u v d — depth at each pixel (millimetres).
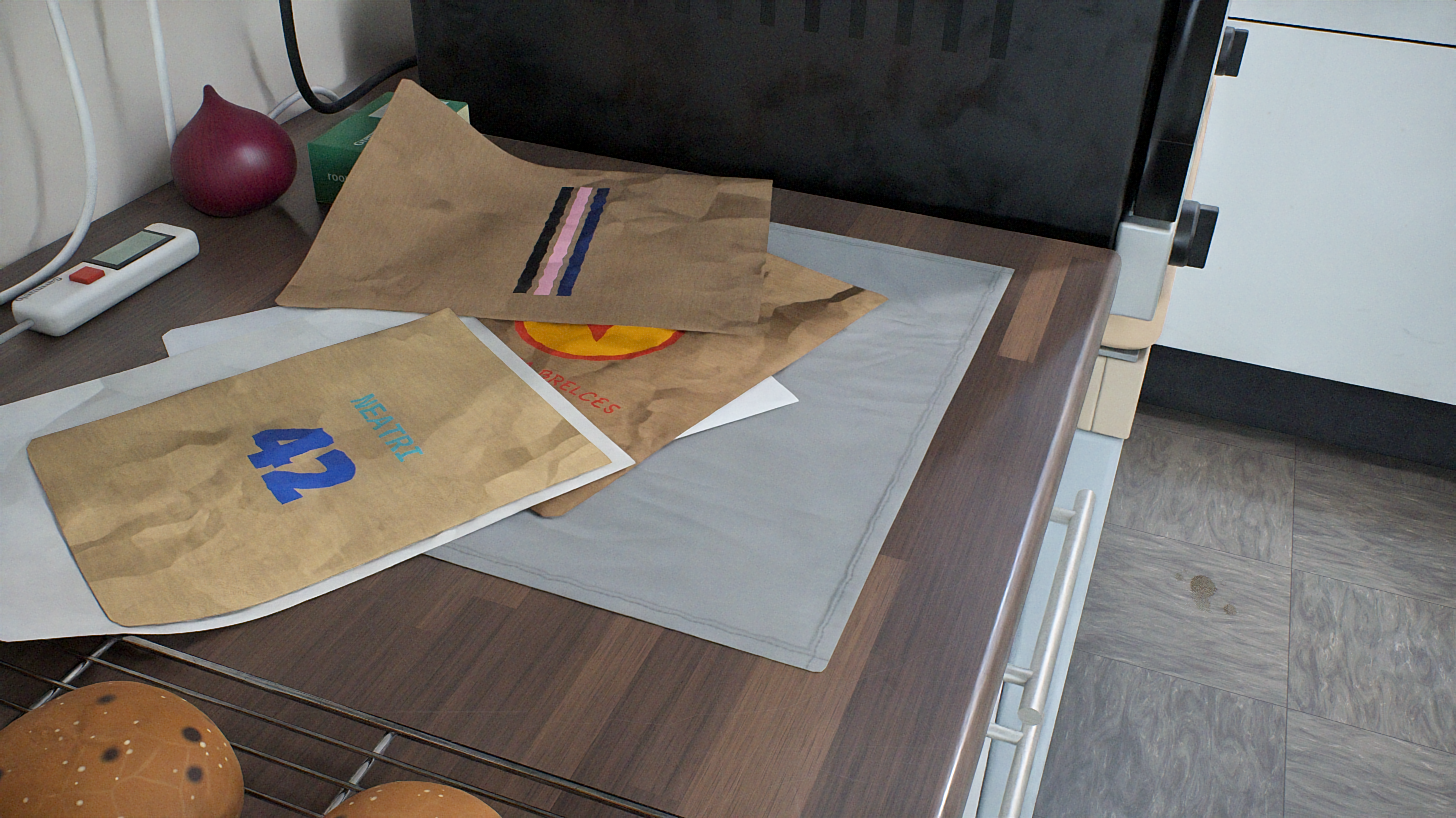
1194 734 1636
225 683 463
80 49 750
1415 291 1961
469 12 894
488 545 531
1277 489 2082
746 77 841
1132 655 1753
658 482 570
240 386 619
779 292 719
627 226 783
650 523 546
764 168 871
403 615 496
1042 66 765
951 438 607
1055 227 814
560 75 893
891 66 800
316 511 541
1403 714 1674
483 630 490
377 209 762
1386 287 1975
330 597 503
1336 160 1906
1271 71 1876
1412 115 1836
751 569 522
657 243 763
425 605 501
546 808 421
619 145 904
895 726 455
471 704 458
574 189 830
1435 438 2123
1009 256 770
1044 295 729
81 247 748
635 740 446
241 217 788
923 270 750
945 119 805
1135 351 897
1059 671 1066
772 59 827
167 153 833
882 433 607
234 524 534
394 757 437
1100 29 742
